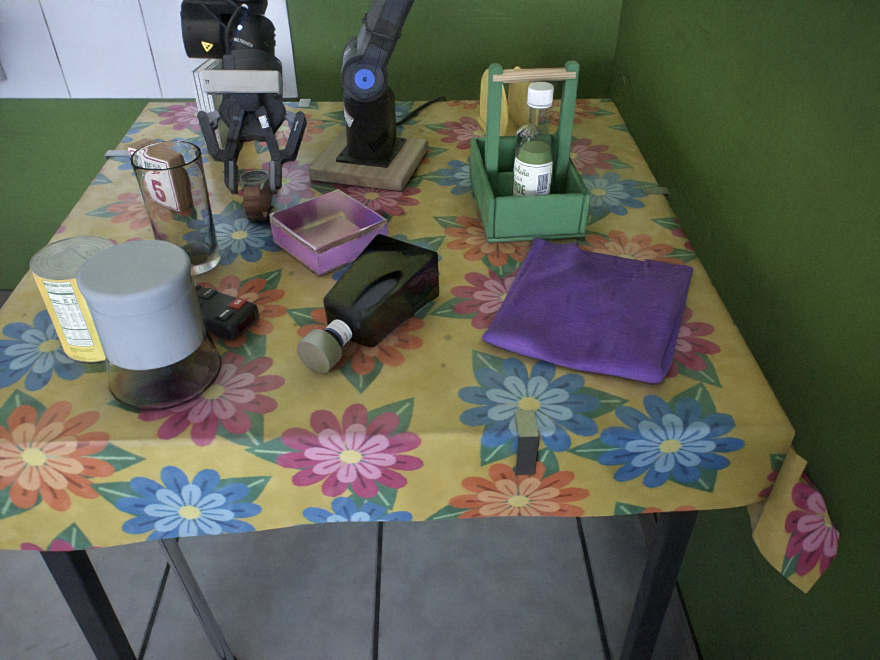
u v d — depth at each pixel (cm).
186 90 168.8
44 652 131.0
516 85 117.5
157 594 139.5
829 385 81.8
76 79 166.7
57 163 179.4
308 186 105.4
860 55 75.4
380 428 68.6
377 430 68.4
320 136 118.5
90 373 74.5
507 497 73.3
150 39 161.9
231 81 88.8
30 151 177.4
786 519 73.0
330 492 72.1
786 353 91.1
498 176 97.6
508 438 68.4
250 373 74.5
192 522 73.2
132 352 66.4
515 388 72.9
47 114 172.1
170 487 70.4
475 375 74.4
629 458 70.2
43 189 183.5
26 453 67.4
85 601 88.8
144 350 66.4
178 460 68.5
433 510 73.9
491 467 70.7
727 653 111.3
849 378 78.0
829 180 81.1
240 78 88.8
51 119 172.8
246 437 67.8
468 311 82.6
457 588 140.4
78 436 67.9
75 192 184.2
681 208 126.4
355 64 97.5
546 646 131.6
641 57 147.8
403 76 169.0
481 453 69.5
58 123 173.4
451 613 136.4
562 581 141.6
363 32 98.1
